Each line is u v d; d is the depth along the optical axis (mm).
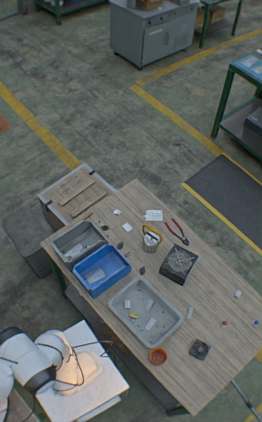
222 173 3281
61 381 1107
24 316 2473
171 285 1811
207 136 3546
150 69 4123
